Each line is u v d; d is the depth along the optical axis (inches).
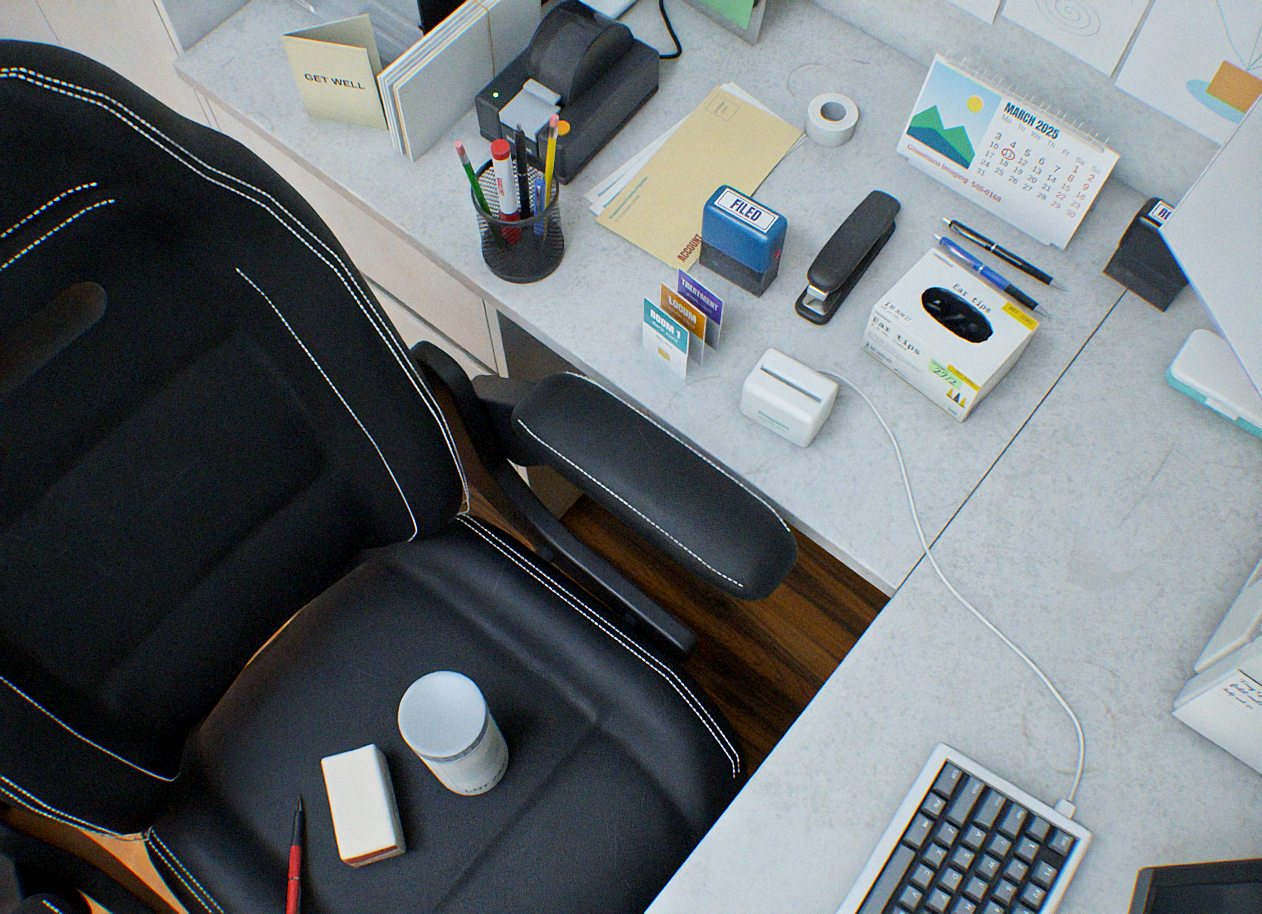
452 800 43.81
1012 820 35.23
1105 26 41.97
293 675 46.04
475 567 47.02
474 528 48.09
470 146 47.98
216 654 40.91
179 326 34.66
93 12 55.11
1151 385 42.78
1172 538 40.21
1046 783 36.78
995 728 37.55
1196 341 42.39
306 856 43.08
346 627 46.82
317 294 35.28
